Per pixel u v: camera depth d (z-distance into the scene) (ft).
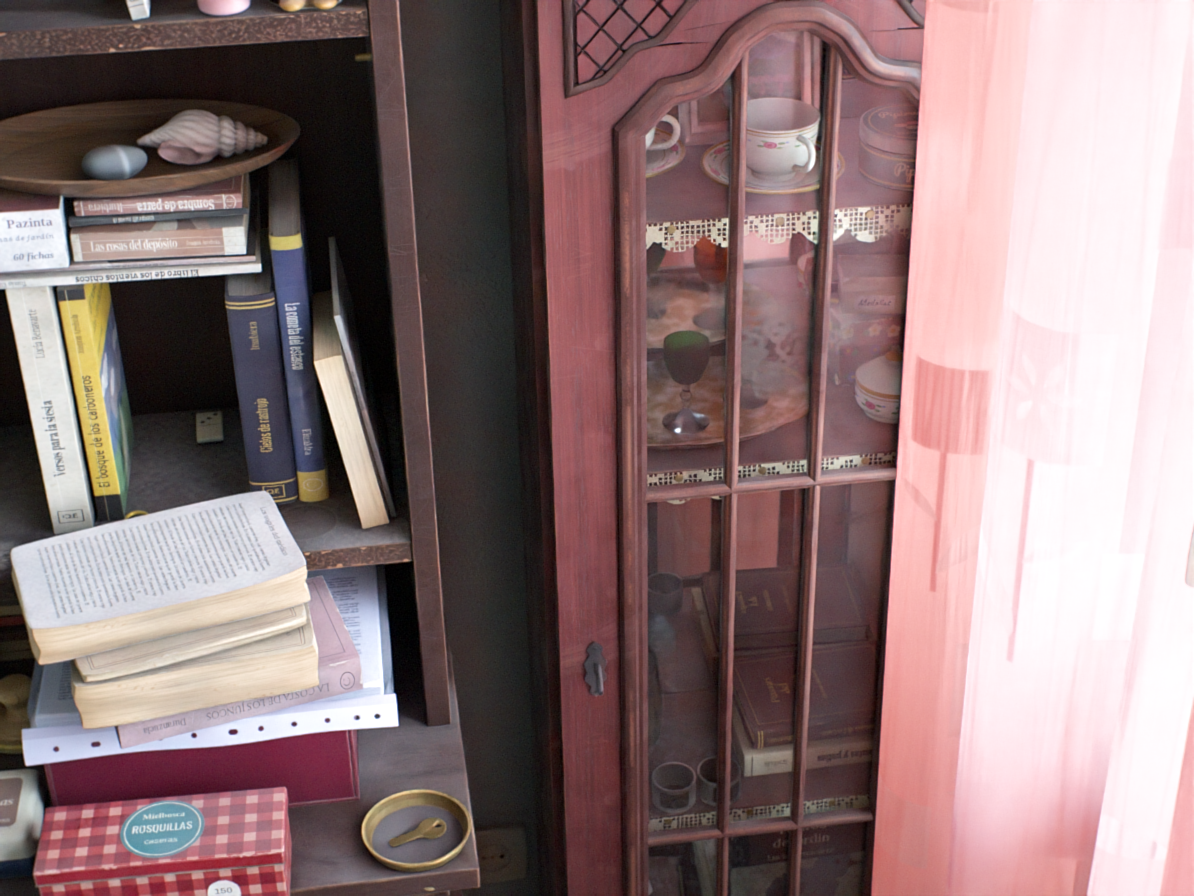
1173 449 3.566
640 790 6.208
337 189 5.757
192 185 5.045
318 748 5.401
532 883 7.436
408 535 5.468
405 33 5.607
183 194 5.089
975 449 4.834
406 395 5.182
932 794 5.449
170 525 5.287
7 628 5.938
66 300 5.170
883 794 5.588
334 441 5.898
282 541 5.213
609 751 6.123
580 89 4.940
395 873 5.274
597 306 5.285
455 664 6.829
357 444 5.337
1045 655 4.411
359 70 5.576
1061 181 3.798
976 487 4.893
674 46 4.928
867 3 4.946
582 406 5.444
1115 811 4.009
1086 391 4.024
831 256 5.328
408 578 6.429
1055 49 3.688
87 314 5.201
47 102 5.486
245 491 5.669
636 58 4.929
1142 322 3.937
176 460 5.816
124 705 4.979
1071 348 3.976
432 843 5.359
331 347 5.235
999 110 4.353
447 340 6.151
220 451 5.857
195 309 5.891
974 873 4.860
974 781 4.723
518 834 7.254
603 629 5.867
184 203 5.088
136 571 5.106
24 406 5.974
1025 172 3.883
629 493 5.587
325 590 5.494
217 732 5.267
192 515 5.328
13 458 5.836
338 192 5.762
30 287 5.090
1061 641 4.384
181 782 5.395
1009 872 4.793
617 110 4.995
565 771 6.139
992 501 4.317
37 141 5.300
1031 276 3.952
